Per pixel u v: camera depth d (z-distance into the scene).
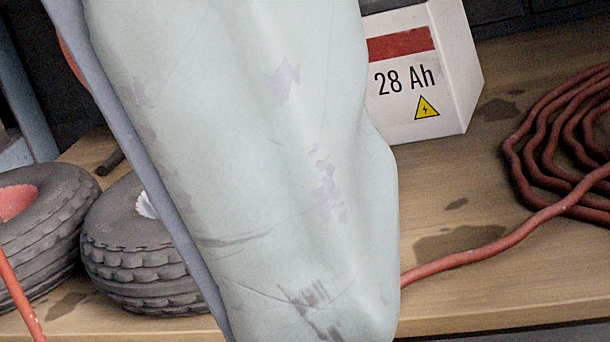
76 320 0.820
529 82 0.905
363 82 0.056
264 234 0.055
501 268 0.619
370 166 0.064
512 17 1.075
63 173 0.982
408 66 0.862
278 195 0.054
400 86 0.875
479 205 0.718
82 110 1.486
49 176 0.991
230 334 0.063
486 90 0.936
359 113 0.056
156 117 0.051
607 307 0.530
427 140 0.883
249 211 0.054
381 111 0.896
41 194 0.946
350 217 0.056
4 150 1.413
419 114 0.875
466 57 0.907
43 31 1.460
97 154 1.276
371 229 0.060
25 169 1.049
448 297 0.616
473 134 0.850
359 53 0.055
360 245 0.057
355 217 0.056
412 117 0.880
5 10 1.490
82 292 0.872
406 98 0.876
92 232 0.799
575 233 0.613
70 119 1.511
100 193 0.982
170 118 0.051
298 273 0.057
